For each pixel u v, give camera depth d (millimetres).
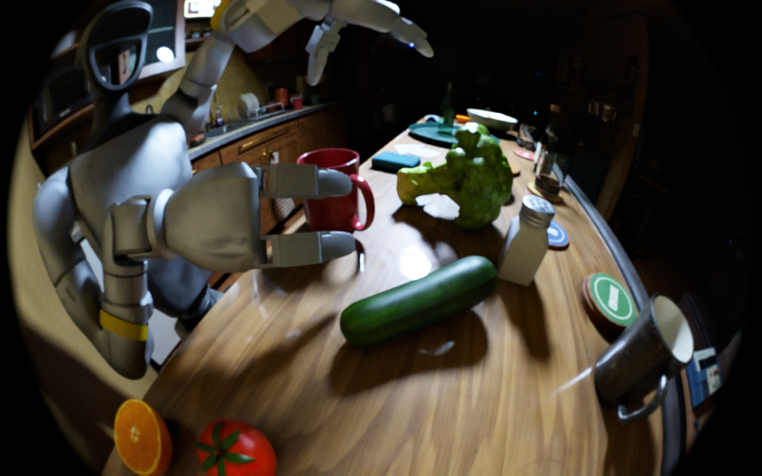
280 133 1552
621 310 177
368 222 285
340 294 241
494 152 261
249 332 194
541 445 105
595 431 95
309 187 190
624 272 246
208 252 144
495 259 287
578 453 86
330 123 2172
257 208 164
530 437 114
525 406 138
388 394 159
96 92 83
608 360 129
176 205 135
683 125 1435
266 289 240
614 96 1153
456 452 117
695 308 432
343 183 223
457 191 316
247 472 72
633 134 1005
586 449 85
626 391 92
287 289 242
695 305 442
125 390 255
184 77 220
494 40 4279
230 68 1372
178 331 321
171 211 133
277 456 108
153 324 769
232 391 144
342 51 6220
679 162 1823
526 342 188
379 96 3981
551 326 199
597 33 1085
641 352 89
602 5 736
